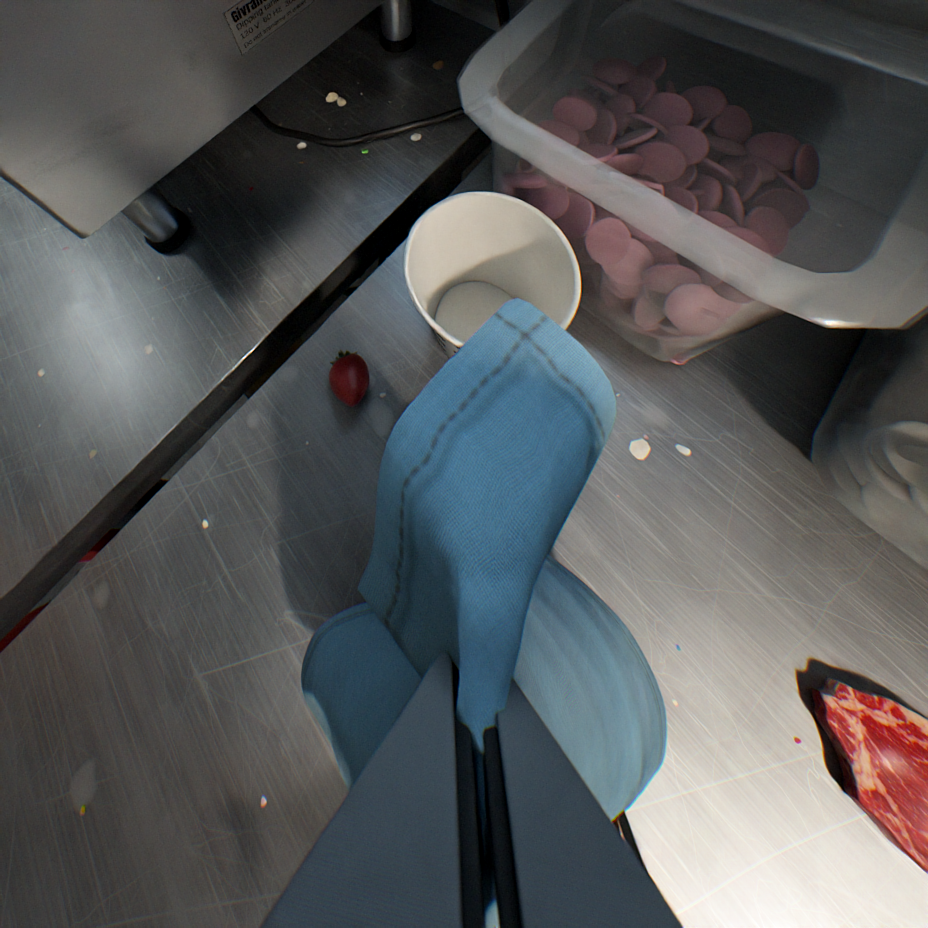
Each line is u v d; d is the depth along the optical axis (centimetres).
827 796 18.2
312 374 30.6
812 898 17.1
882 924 16.5
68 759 22.8
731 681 20.2
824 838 17.7
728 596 21.6
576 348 9.2
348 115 42.6
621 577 22.6
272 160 41.4
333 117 42.8
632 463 25.0
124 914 19.8
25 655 25.3
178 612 25.1
